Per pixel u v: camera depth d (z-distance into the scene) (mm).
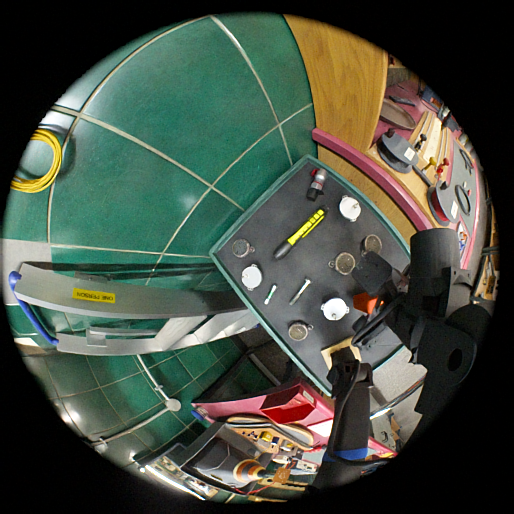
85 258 145
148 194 178
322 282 302
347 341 253
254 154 247
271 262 354
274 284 344
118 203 147
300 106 172
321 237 307
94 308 128
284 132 227
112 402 176
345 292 277
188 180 211
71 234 100
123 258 225
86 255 144
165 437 188
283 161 313
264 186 359
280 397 268
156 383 427
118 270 232
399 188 169
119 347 298
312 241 315
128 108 54
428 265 51
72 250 112
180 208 248
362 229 265
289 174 332
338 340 271
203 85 81
